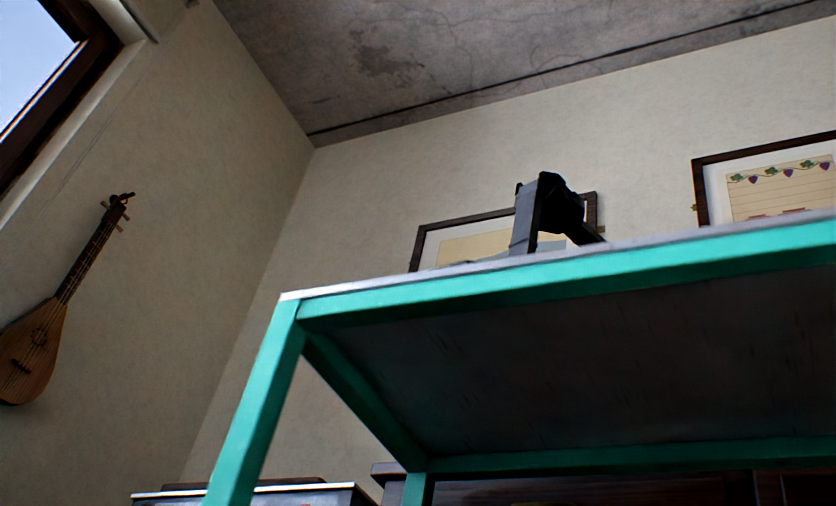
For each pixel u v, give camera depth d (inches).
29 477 75.00
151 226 96.22
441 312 37.20
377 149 127.33
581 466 46.57
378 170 122.70
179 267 99.37
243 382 100.20
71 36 99.00
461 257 99.31
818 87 94.87
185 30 109.50
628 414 43.93
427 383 44.78
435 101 124.30
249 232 114.20
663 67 110.84
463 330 40.34
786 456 42.18
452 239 102.58
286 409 93.50
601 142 104.66
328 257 111.80
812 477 44.54
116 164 92.87
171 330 95.98
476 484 53.46
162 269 96.55
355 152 129.56
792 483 44.76
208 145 109.34
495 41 114.35
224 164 111.84
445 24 113.52
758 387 40.07
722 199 87.91
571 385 42.62
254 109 121.33
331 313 38.74
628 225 91.64
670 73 109.16
